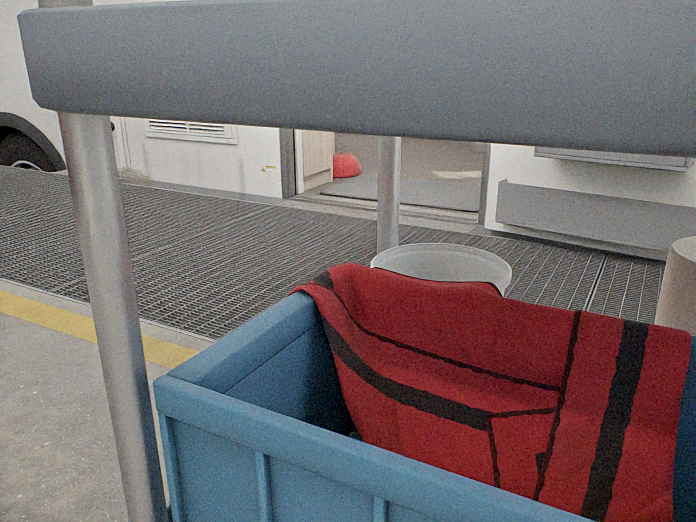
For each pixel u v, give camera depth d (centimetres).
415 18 17.3
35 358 103.0
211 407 30.9
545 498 40.1
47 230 176.5
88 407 88.8
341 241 165.8
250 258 153.1
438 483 25.1
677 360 37.0
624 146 15.8
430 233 173.6
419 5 17.1
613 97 15.5
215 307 123.3
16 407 88.8
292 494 30.8
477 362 44.0
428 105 18.0
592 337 39.5
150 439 35.5
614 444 38.1
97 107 25.2
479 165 274.4
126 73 23.6
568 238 159.7
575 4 15.2
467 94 17.3
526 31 16.0
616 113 15.5
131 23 22.7
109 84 24.3
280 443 29.1
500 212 164.2
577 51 15.5
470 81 17.1
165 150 236.3
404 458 26.5
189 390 31.8
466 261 61.2
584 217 150.6
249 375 37.5
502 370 43.1
